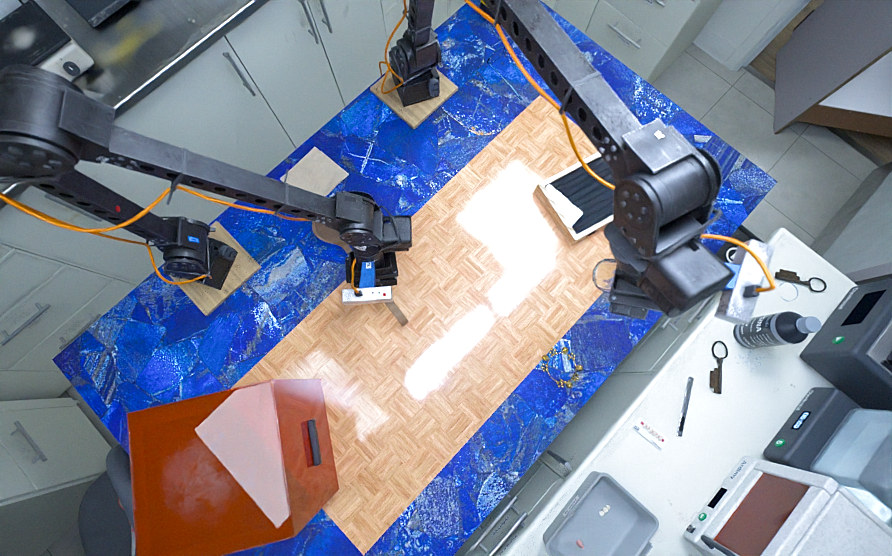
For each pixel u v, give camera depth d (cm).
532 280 94.2
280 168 100.5
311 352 90.8
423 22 76.2
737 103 205.1
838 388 90.9
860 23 163.3
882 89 181.7
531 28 44.6
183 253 75.9
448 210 98.0
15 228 109.3
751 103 205.1
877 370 80.1
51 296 132.8
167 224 71.8
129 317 92.6
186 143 129.9
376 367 90.1
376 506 84.0
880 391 82.6
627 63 186.4
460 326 92.0
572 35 108.7
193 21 108.6
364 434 87.0
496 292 93.6
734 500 81.1
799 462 82.4
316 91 156.2
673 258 40.9
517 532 98.6
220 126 134.9
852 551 66.0
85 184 55.2
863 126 186.7
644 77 185.3
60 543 162.9
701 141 101.9
